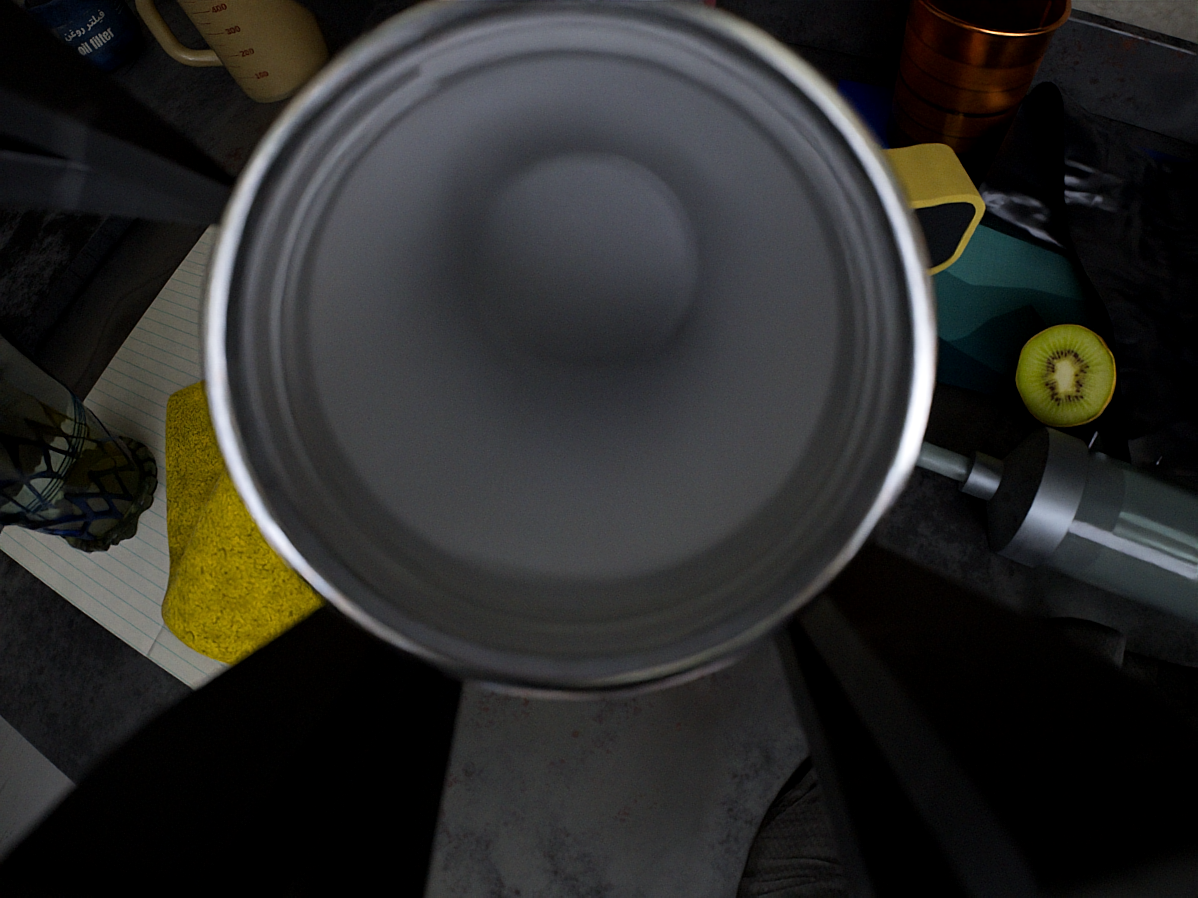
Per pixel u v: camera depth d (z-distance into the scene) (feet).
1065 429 1.000
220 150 1.582
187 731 0.198
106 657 1.070
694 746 0.899
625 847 0.858
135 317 1.387
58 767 1.001
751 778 0.872
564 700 0.949
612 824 0.873
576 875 0.852
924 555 0.958
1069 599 0.899
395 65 0.185
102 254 1.464
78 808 0.165
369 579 0.237
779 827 0.837
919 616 0.215
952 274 1.129
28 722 1.040
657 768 0.894
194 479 1.166
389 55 0.175
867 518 0.213
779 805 0.850
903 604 0.223
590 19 0.182
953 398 1.049
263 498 0.212
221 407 0.202
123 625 1.084
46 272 1.496
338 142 0.205
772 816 0.845
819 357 0.303
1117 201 1.019
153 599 1.096
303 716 0.204
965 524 0.966
